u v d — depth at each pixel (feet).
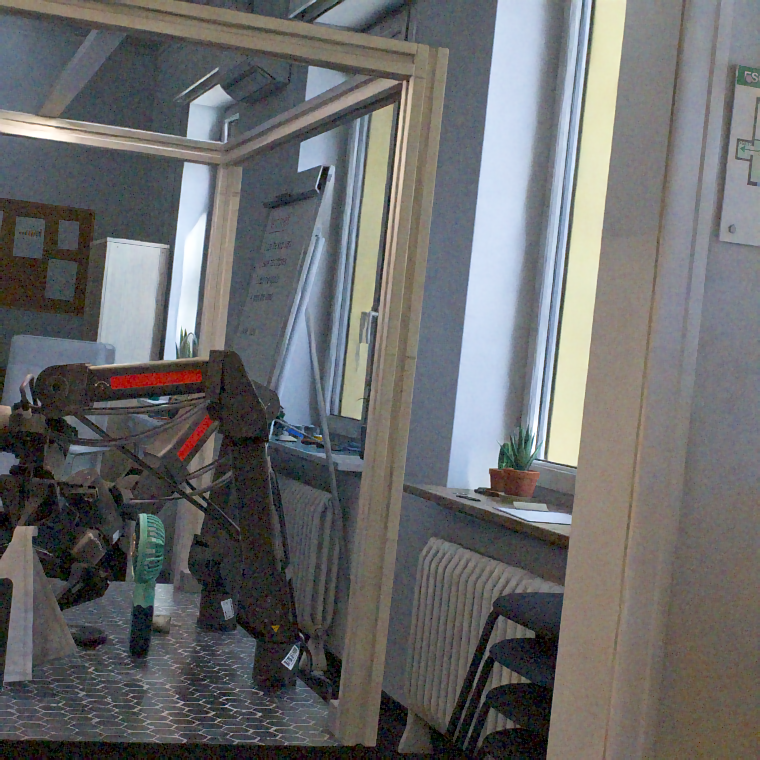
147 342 32.347
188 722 5.833
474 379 16.112
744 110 8.189
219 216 9.017
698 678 8.283
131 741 5.469
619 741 8.078
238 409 6.553
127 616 7.935
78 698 6.033
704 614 8.279
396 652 17.022
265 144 7.967
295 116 7.431
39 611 6.283
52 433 6.426
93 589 7.056
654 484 8.078
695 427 8.212
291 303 15.696
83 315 34.462
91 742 5.418
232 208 9.040
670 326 8.069
